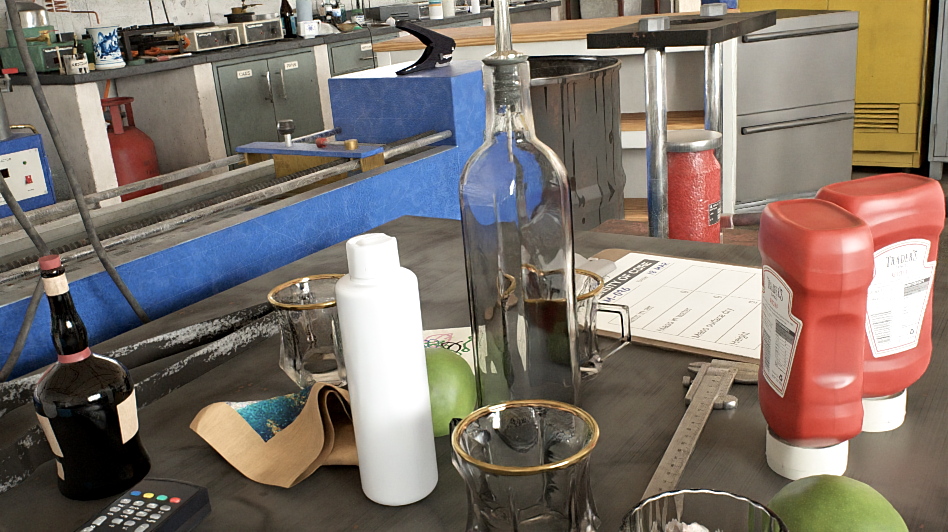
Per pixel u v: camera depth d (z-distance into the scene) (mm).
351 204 1457
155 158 4156
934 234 589
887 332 593
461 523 554
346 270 1061
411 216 1275
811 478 465
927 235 585
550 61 2519
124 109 4444
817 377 528
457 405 631
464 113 1693
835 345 523
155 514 550
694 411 656
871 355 594
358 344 542
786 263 520
